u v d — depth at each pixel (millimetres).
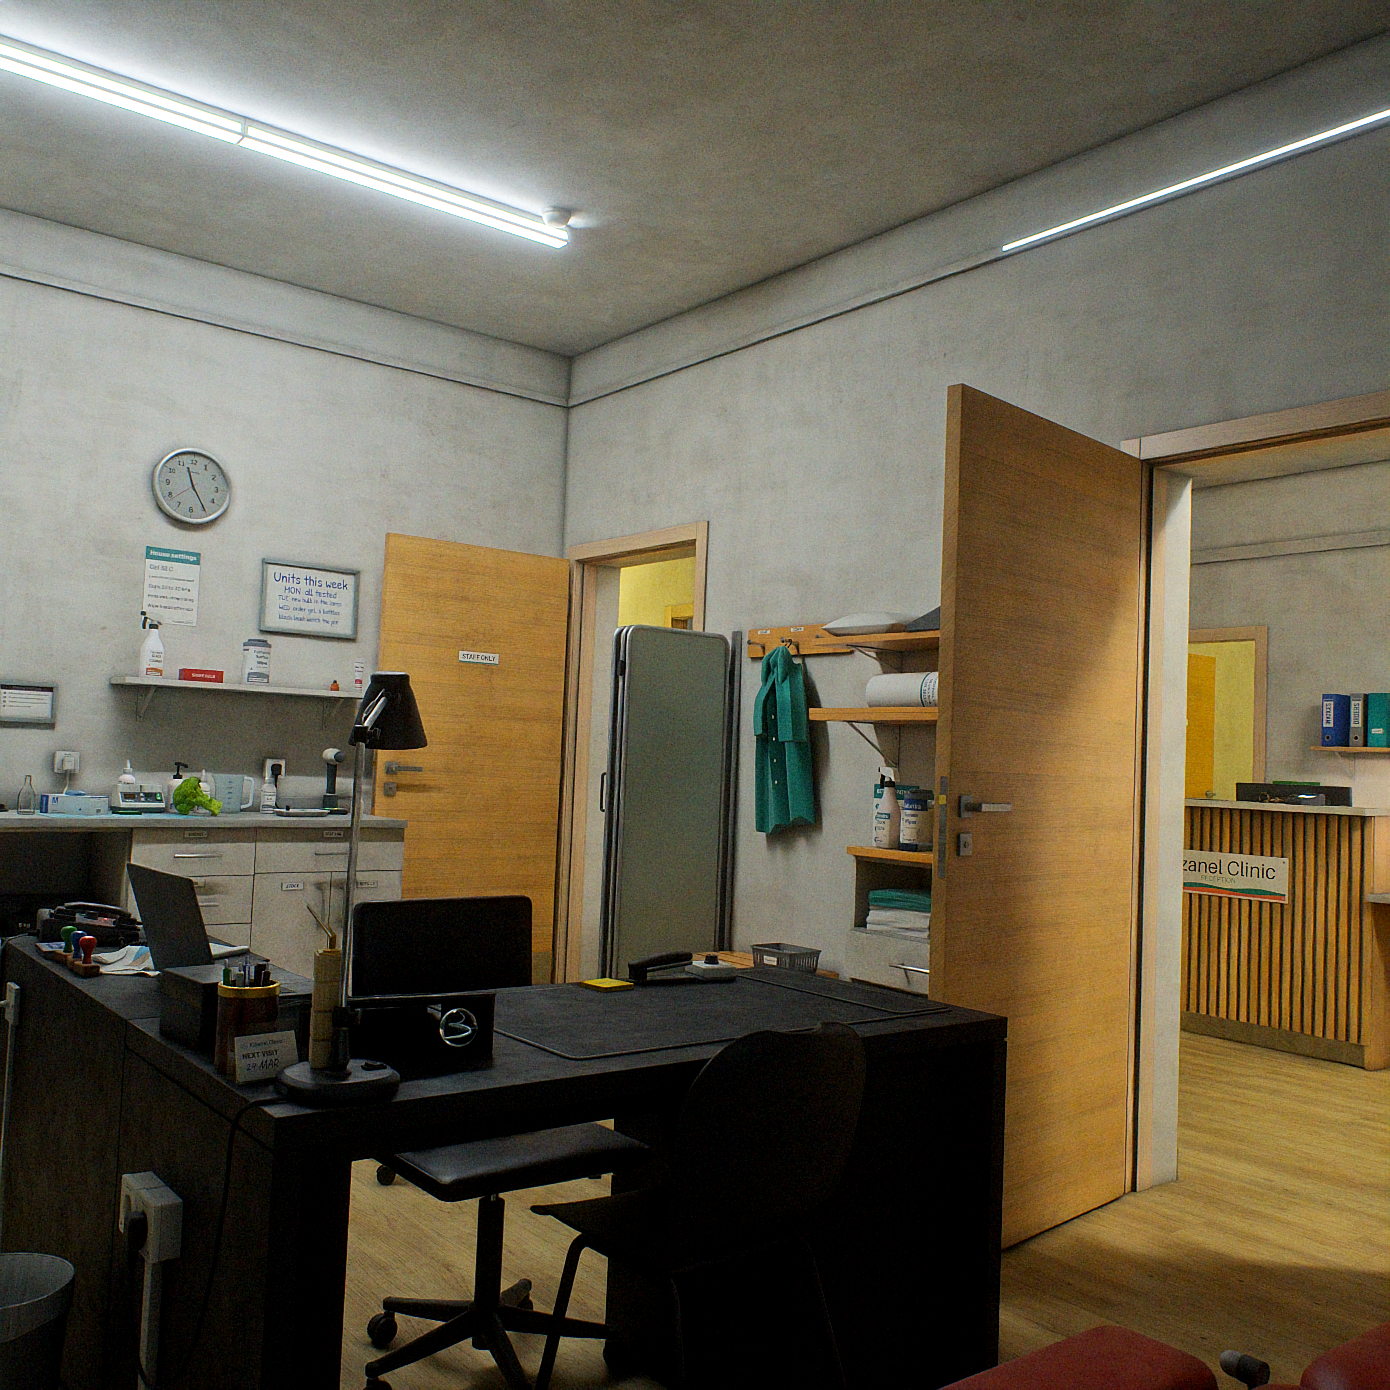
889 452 4646
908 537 4548
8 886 4799
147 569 5141
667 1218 1865
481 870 5860
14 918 4442
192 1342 1653
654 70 3687
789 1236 2104
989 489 3200
